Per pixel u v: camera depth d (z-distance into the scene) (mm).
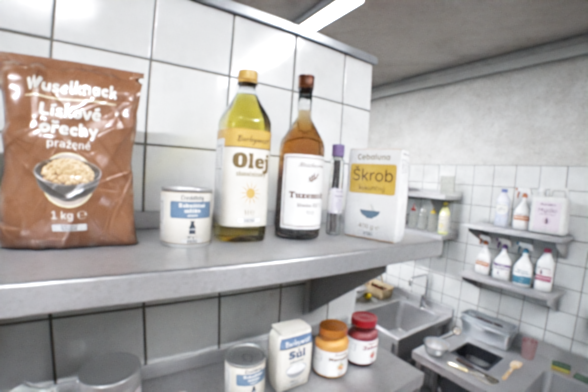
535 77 1805
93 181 348
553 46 1712
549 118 1745
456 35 1791
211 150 578
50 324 449
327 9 1519
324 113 718
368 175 561
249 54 598
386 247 500
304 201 508
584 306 1575
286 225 514
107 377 361
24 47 397
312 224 518
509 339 1762
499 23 1592
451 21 1638
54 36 416
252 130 450
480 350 1818
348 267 449
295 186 505
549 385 1563
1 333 412
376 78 2746
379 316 2443
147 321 536
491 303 2028
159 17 496
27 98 312
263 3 1618
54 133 322
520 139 1892
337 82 731
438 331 2372
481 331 1902
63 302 253
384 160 540
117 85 366
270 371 549
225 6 549
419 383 610
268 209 659
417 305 2466
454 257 2283
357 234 578
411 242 552
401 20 1691
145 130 508
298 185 505
